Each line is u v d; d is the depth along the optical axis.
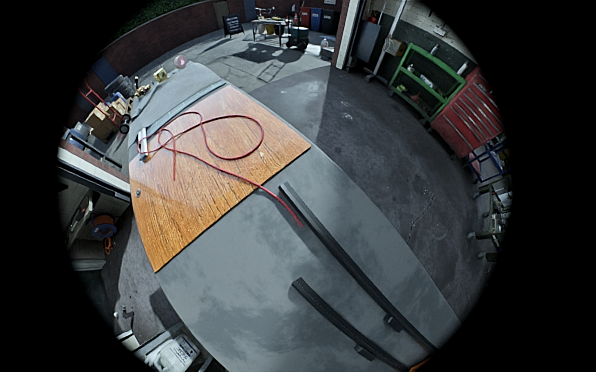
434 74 0.899
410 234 0.837
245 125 0.250
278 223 0.190
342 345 0.112
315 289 0.154
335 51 1.539
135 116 0.315
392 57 1.229
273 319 0.137
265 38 2.558
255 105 0.272
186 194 0.201
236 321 0.133
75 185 0.363
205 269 0.162
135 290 0.621
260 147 0.230
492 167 1.130
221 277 0.160
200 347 0.452
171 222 0.183
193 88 0.326
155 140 0.252
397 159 1.096
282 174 0.216
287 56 1.920
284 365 0.100
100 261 0.599
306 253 0.174
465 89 0.531
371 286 0.142
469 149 0.790
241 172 0.214
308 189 0.207
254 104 0.273
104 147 1.339
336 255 0.161
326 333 0.124
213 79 0.336
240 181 0.209
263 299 0.149
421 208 0.912
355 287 0.151
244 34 3.104
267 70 1.668
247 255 0.173
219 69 1.810
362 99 1.419
